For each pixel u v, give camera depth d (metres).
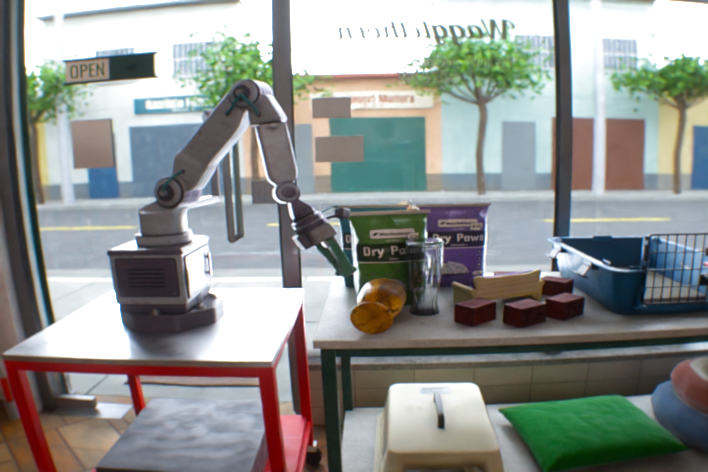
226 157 1.593
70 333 1.042
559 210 1.656
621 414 1.369
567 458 1.200
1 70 1.585
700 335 1.012
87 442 1.614
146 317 1.053
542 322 1.078
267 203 1.668
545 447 1.255
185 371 0.912
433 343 1.004
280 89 1.593
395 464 1.149
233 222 1.643
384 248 1.205
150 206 1.088
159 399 1.410
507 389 1.752
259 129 0.970
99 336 1.027
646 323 1.039
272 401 0.924
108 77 1.601
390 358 1.775
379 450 1.374
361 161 1.655
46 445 0.971
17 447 1.543
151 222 1.074
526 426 1.376
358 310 1.027
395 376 1.747
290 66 1.578
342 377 1.603
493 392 1.755
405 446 1.180
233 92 0.966
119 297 1.057
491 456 1.137
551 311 1.105
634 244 1.493
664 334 0.994
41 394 1.837
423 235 1.229
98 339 1.009
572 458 1.198
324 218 1.013
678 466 1.194
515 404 1.631
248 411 1.350
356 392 1.762
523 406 1.490
